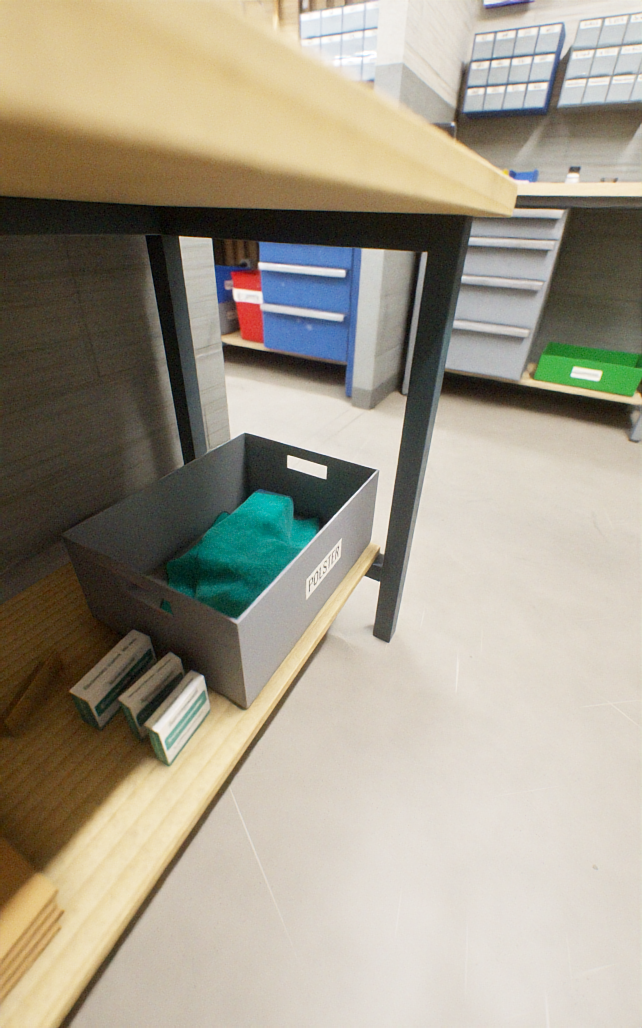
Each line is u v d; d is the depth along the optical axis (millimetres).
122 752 500
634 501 1424
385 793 667
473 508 1355
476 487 1465
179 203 499
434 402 622
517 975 509
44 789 465
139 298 792
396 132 203
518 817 646
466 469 1572
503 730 757
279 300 2098
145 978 497
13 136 89
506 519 1310
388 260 1732
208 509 829
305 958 515
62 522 786
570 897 570
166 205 618
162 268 731
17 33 73
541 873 590
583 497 1434
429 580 1072
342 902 558
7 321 616
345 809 647
